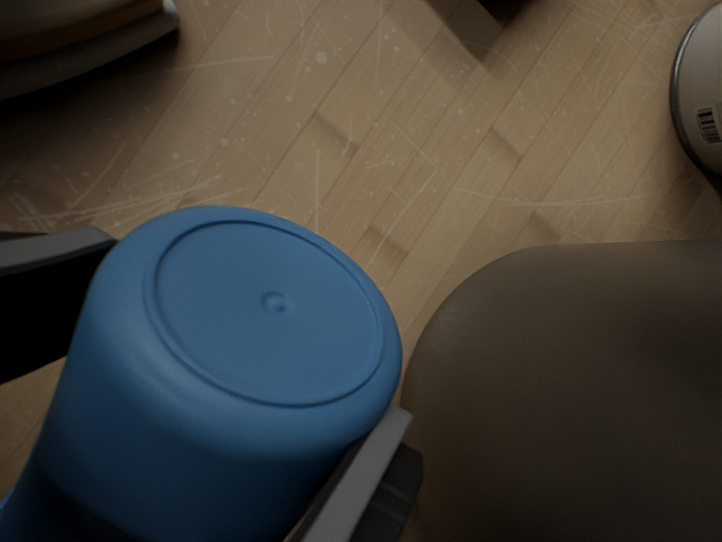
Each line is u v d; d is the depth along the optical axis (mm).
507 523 97
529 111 219
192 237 73
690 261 123
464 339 171
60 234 77
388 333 87
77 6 136
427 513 152
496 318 161
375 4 183
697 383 80
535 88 218
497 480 107
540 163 228
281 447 65
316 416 68
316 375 72
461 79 204
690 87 235
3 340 72
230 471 65
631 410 86
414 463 83
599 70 228
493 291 185
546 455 96
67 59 145
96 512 79
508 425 114
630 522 71
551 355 119
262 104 177
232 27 166
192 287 68
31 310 73
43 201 158
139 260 66
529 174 227
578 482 85
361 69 187
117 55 152
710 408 74
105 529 82
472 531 110
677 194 266
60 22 136
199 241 73
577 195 240
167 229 71
